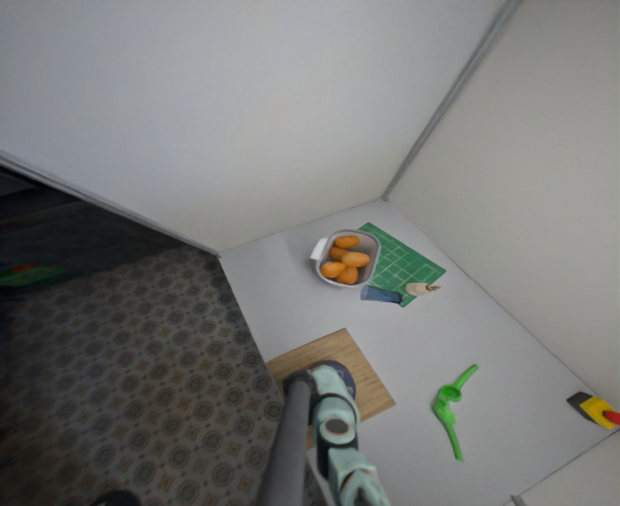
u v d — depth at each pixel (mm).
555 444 553
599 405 551
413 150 663
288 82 325
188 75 269
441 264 814
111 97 261
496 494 512
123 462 1073
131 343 1351
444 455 549
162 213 506
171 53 244
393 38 322
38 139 274
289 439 272
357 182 743
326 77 340
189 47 245
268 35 262
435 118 539
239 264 840
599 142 341
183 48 244
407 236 881
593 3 279
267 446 1086
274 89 327
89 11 196
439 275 790
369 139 536
